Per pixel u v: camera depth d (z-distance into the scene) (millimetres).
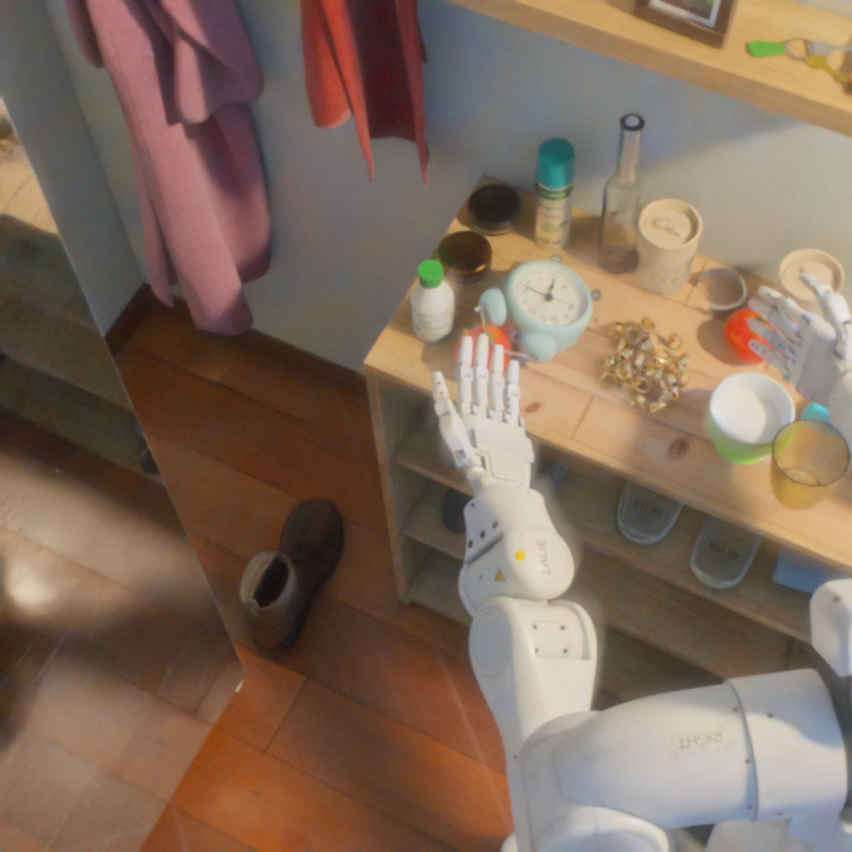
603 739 1019
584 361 1777
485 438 1443
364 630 2412
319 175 2137
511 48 1717
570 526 1936
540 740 1071
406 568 2320
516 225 1886
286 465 2581
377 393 1843
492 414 1482
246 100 1976
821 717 1002
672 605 2115
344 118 1789
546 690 1296
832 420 1457
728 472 1689
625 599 2123
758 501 1668
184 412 2647
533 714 1292
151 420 2641
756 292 1818
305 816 2257
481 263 1829
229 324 2273
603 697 2334
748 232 1779
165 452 2605
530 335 1715
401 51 1787
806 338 1522
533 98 1770
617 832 1004
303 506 2484
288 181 2191
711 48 1427
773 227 1750
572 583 2140
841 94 1389
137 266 2672
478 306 1828
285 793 2277
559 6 1466
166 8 1741
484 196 1885
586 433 1724
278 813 2261
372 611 2429
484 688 1332
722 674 2065
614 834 1005
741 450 1641
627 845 1015
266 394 2659
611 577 2142
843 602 988
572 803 1018
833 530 1645
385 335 1811
